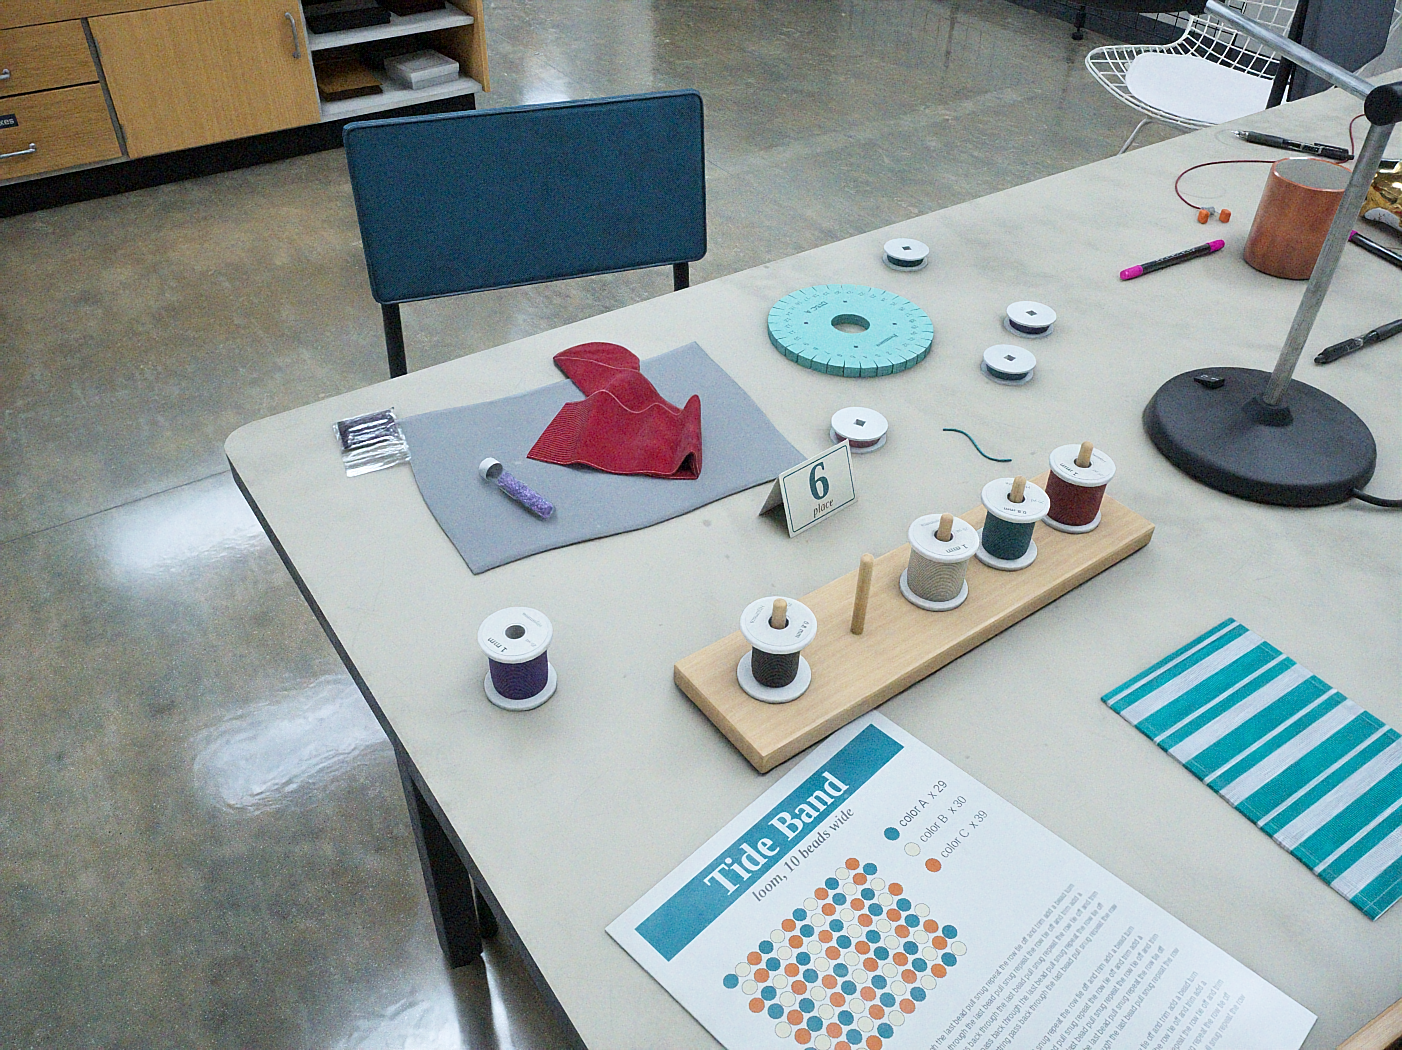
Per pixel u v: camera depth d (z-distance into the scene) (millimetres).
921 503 866
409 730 688
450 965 1360
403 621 758
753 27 4149
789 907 600
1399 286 1150
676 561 809
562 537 822
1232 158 1394
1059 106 3600
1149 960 581
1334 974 580
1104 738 694
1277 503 869
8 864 1452
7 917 1395
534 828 636
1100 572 810
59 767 1569
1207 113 2355
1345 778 672
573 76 3714
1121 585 800
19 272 2633
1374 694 727
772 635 662
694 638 752
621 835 634
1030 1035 550
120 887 1430
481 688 714
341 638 745
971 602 754
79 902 1413
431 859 1203
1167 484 890
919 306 1097
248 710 1653
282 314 2514
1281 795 661
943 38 4099
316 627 1784
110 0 2681
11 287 2579
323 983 1340
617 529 830
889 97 3629
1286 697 719
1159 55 2601
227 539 1938
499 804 648
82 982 1334
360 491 862
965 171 3194
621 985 567
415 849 1481
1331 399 950
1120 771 676
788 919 595
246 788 1549
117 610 1803
